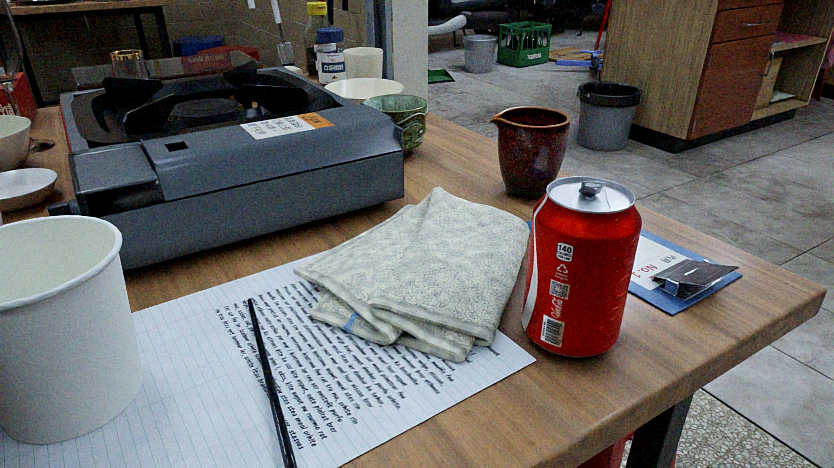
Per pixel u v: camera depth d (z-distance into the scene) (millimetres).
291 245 505
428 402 335
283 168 485
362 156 520
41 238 336
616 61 2917
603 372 358
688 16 2525
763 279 452
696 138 2832
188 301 428
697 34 2512
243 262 479
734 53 2586
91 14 2308
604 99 2669
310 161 497
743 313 412
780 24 3228
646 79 2793
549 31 4558
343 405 333
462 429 318
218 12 3395
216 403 335
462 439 312
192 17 3331
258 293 437
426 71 2023
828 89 3669
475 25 5061
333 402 335
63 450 305
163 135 513
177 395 341
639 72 2817
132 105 649
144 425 320
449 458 300
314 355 373
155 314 413
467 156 702
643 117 2866
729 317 408
